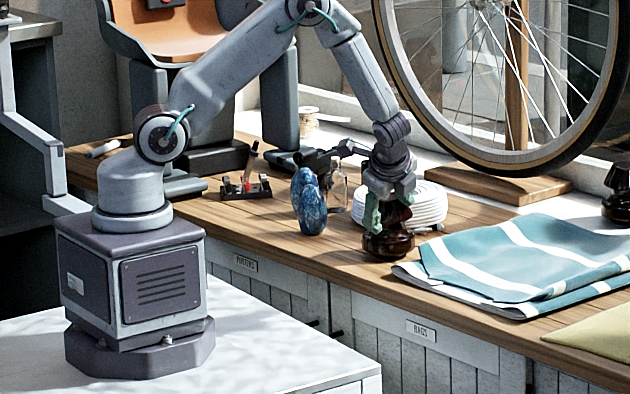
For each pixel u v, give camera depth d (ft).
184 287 8.901
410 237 9.869
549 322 8.892
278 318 9.650
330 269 9.818
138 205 8.850
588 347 8.516
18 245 12.491
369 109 9.082
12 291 12.708
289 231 10.436
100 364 8.900
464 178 11.155
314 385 8.778
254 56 8.836
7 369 9.083
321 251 10.065
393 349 9.650
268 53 8.845
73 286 9.064
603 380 8.334
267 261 10.374
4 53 10.045
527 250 9.739
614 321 8.841
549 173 11.197
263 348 9.237
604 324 8.804
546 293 8.945
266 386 8.754
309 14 8.791
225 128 11.682
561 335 8.674
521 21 10.587
